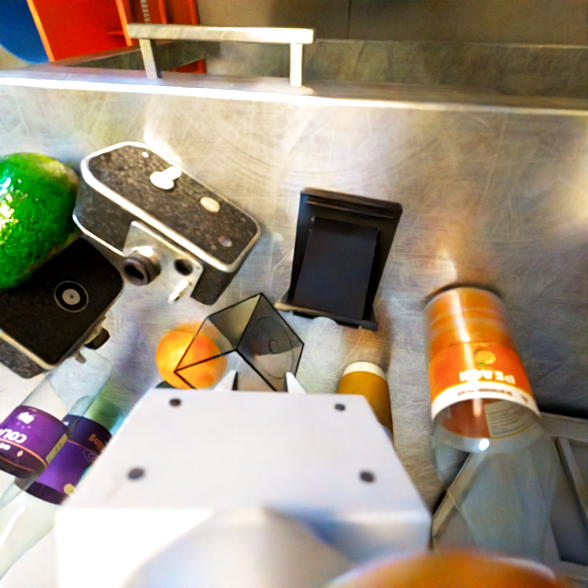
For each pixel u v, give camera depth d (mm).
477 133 229
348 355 381
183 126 266
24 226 258
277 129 253
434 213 267
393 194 264
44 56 933
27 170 263
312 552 93
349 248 275
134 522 114
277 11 911
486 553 56
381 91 248
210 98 250
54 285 312
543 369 338
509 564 51
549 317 302
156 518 114
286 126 250
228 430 162
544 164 232
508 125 223
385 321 341
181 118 262
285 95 240
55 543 575
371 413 186
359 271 269
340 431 168
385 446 158
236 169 278
